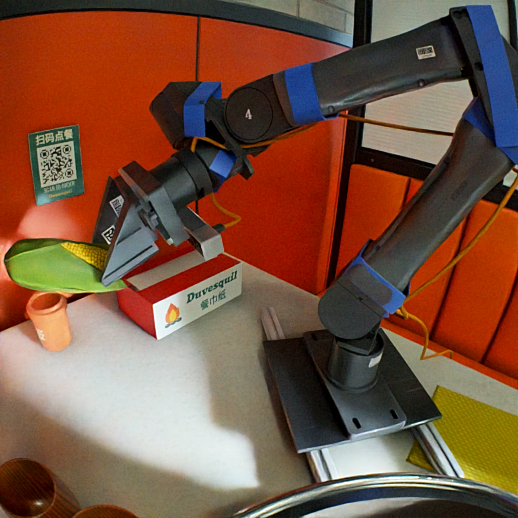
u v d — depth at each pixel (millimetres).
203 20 631
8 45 391
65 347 500
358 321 377
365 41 921
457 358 934
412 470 342
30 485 261
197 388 457
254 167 896
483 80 223
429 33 239
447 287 979
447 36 231
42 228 554
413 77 265
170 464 350
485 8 193
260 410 430
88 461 336
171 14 579
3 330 543
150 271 594
